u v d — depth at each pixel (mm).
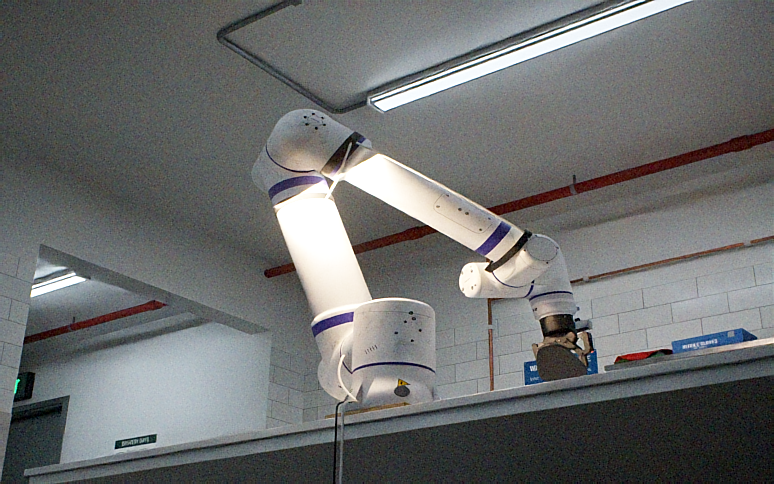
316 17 3026
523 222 4346
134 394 5467
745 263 3716
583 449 2142
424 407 1862
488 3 2954
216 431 5006
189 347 5339
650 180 3974
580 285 4089
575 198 4127
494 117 3546
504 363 4171
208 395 5129
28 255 3735
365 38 3121
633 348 3859
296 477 2468
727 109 3480
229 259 4578
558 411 1737
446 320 4420
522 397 1762
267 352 4653
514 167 3887
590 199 4134
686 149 3742
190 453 2194
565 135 3657
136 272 4126
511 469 2348
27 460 5926
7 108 3527
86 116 3571
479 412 1802
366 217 4317
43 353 6087
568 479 2454
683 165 3857
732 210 3818
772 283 3631
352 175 2246
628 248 4020
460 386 4258
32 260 3743
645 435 2017
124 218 4146
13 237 3703
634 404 1797
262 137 3694
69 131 3669
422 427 1862
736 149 3566
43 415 5986
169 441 5178
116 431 5447
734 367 1561
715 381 1571
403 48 3168
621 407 1817
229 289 4531
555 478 2444
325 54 3203
